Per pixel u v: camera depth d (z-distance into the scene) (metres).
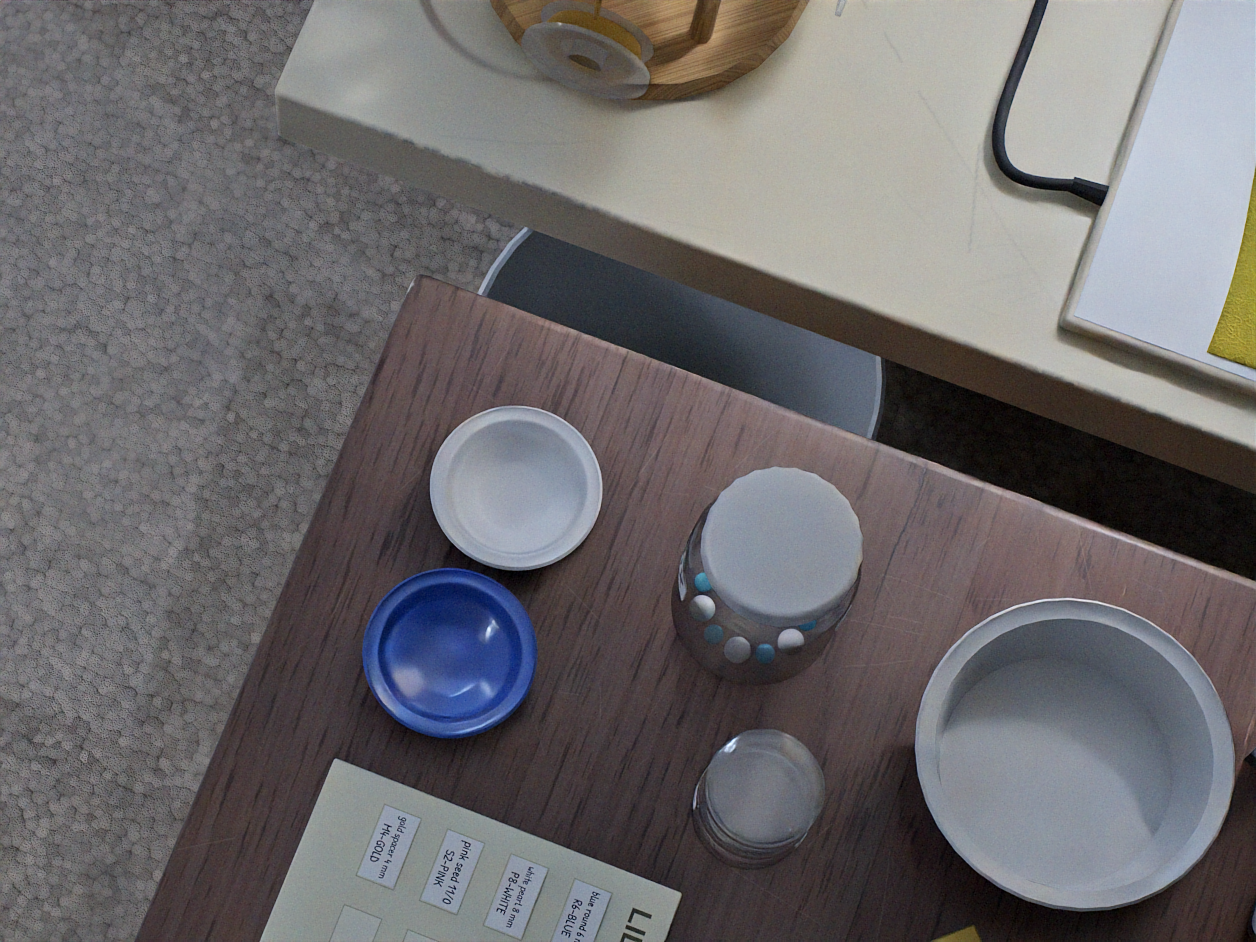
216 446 1.793
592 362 0.942
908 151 1.049
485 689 0.906
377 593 0.921
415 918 0.889
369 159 1.079
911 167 1.047
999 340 1.028
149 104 1.857
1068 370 1.025
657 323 1.741
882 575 0.922
